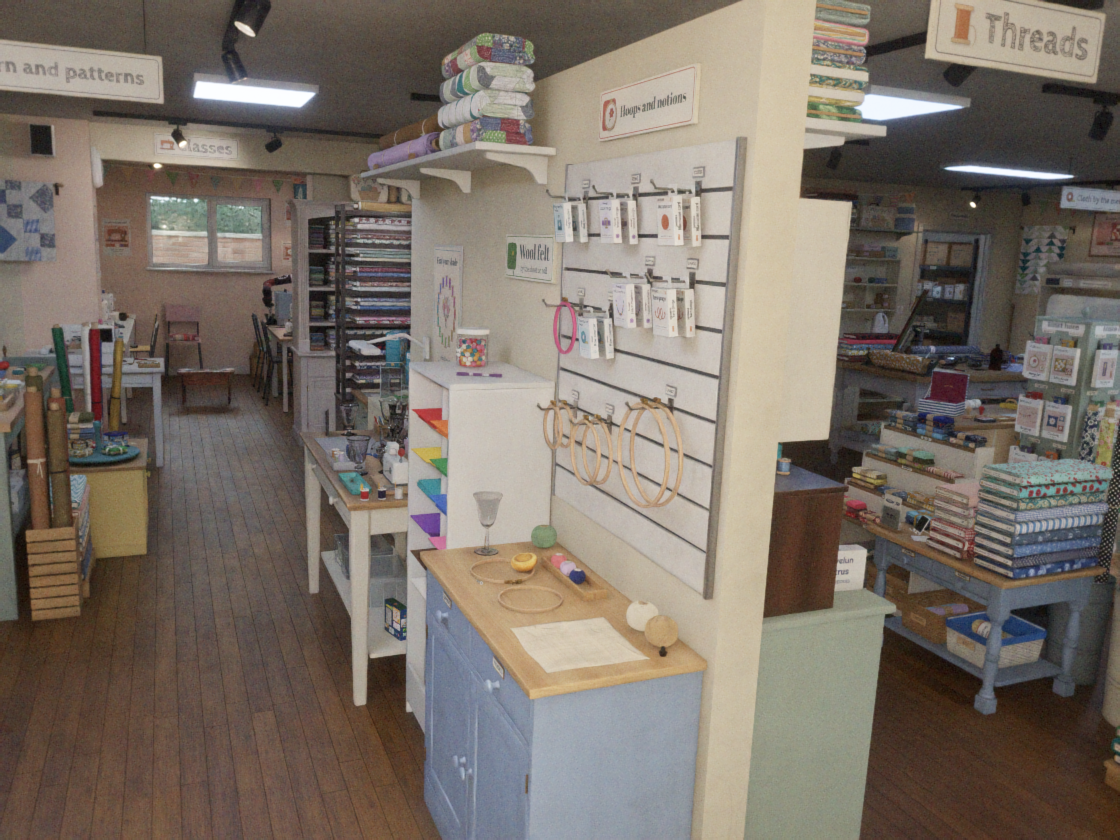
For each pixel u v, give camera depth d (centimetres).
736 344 195.5
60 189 674.5
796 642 224.0
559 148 278.3
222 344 1125.5
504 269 327.4
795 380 206.7
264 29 348.7
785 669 224.2
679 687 210.1
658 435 224.6
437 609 265.8
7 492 398.0
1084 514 356.8
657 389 224.3
